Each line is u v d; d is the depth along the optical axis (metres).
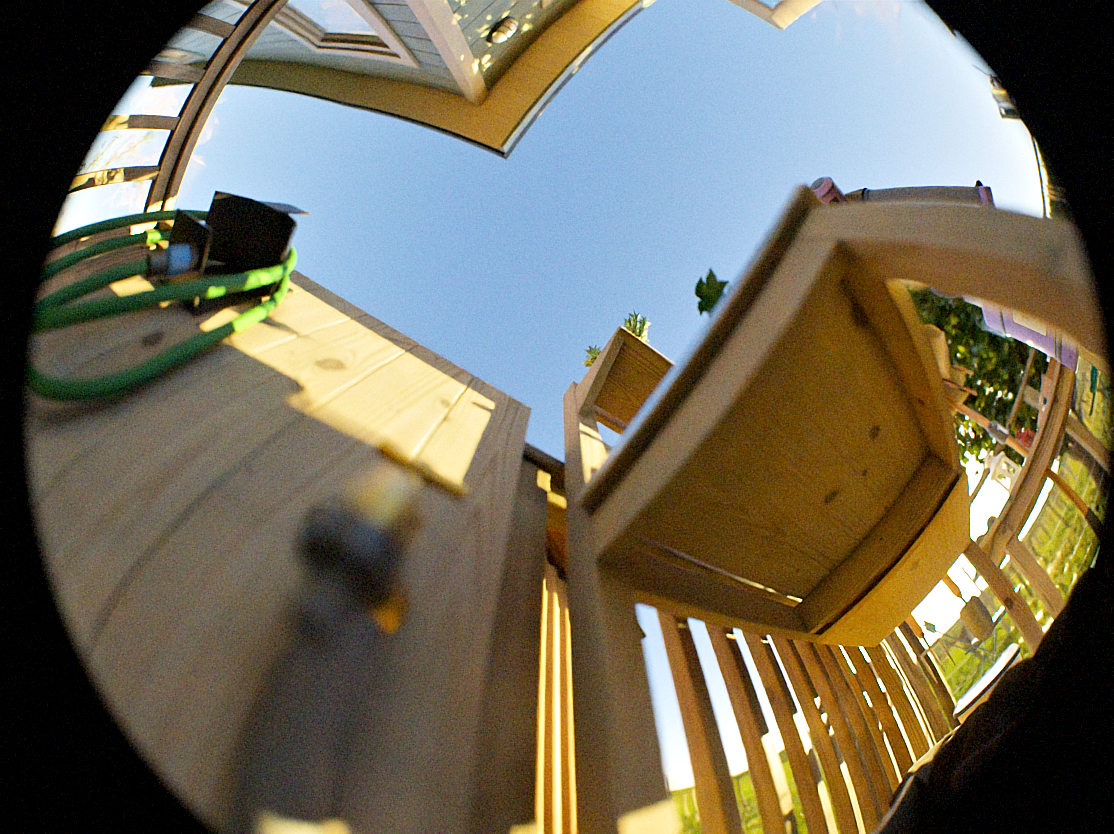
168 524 0.090
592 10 0.959
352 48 0.741
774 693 0.340
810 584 0.428
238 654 0.080
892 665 0.405
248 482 0.160
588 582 0.266
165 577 0.070
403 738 0.105
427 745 0.108
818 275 0.183
